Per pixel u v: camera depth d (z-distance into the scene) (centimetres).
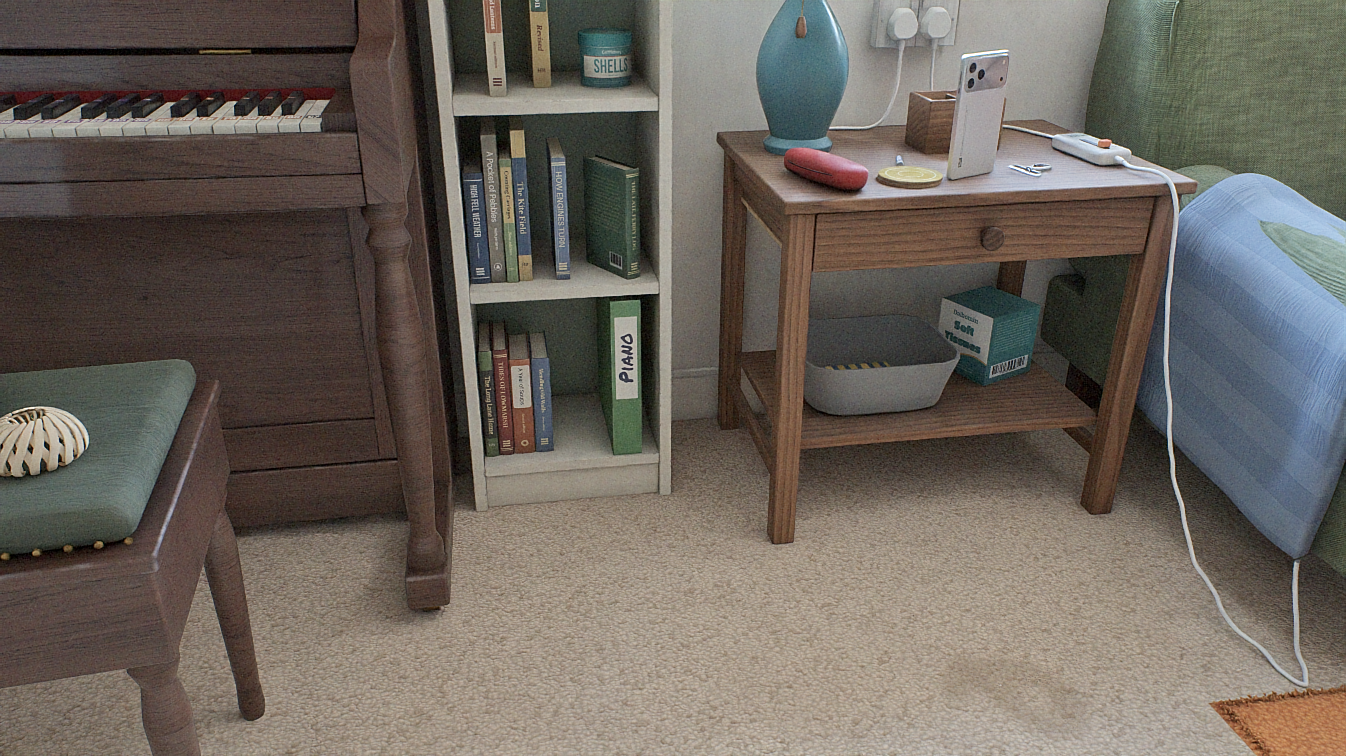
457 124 162.9
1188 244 160.1
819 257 147.6
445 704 135.0
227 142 116.5
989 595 156.2
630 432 175.7
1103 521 174.6
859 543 168.3
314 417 162.3
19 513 84.8
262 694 132.6
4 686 89.0
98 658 89.9
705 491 182.6
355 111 117.2
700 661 142.5
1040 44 187.8
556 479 177.6
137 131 116.7
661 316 166.6
